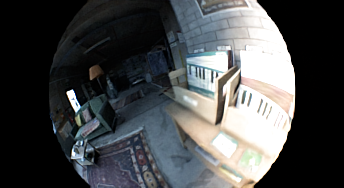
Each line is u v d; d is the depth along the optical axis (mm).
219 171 324
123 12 1225
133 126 1487
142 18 2174
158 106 1985
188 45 668
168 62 8564
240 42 271
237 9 123
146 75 4414
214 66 362
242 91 244
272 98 104
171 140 1029
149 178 503
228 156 163
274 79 86
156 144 1010
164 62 2033
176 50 1834
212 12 279
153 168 645
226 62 293
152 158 791
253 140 129
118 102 3109
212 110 305
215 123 322
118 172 504
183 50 1798
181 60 1865
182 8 427
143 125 1464
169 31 1642
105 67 5545
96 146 913
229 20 234
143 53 6929
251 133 142
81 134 737
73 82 1646
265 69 120
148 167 660
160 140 1068
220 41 391
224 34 333
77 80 2066
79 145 386
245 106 238
